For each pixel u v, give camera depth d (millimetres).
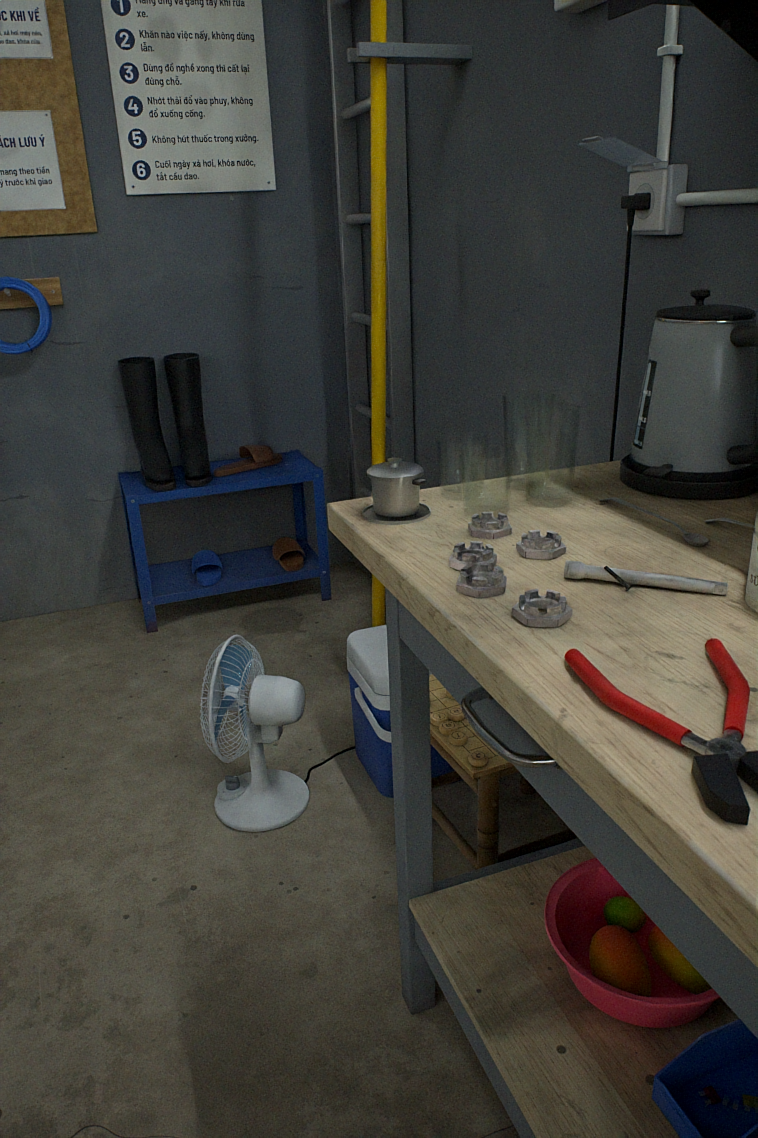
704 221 1214
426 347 2232
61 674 2481
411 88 2051
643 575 803
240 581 2772
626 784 532
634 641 707
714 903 464
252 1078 1268
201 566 2856
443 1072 1265
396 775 1209
